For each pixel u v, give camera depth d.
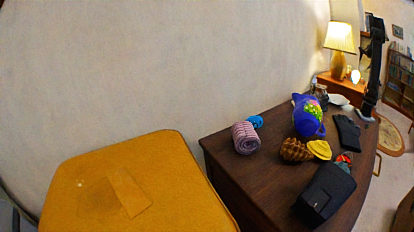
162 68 0.384
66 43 0.229
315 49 0.733
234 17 0.412
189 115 0.485
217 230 0.130
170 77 0.405
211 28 0.397
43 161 0.278
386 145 0.603
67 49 0.237
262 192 0.244
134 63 0.343
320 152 0.261
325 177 0.158
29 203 0.243
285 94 0.712
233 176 0.293
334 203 0.120
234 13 0.406
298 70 0.700
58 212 0.120
